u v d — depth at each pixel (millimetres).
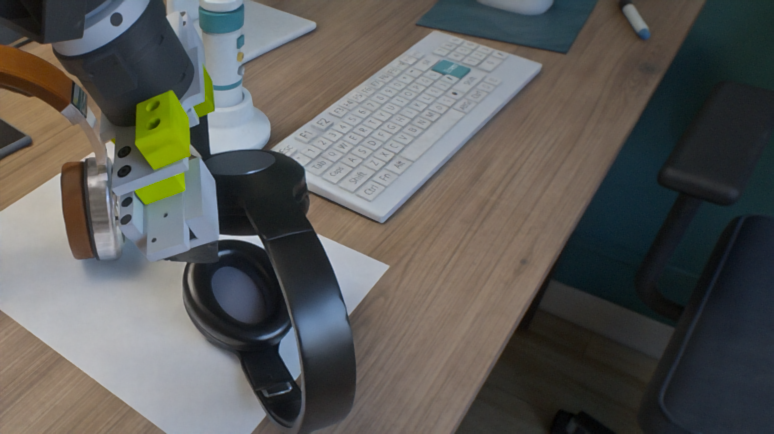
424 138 651
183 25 405
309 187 617
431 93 713
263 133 678
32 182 669
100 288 543
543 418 1231
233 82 648
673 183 650
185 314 514
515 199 593
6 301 540
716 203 634
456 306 500
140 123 305
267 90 780
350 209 599
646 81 733
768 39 940
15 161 702
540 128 677
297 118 727
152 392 460
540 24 856
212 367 473
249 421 436
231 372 468
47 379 476
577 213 572
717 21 967
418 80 735
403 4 946
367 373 459
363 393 447
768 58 951
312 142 657
